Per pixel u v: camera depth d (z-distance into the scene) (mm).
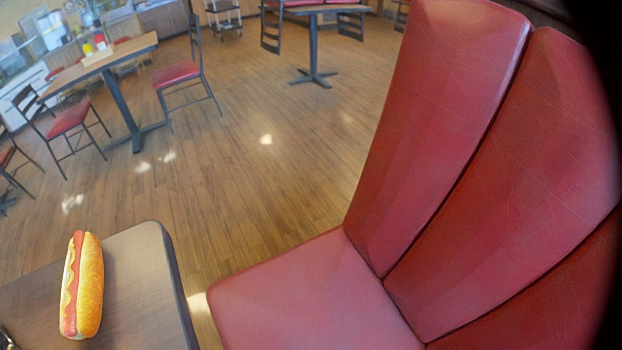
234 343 490
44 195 1620
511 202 208
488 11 161
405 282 431
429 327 386
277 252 1119
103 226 1325
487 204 242
